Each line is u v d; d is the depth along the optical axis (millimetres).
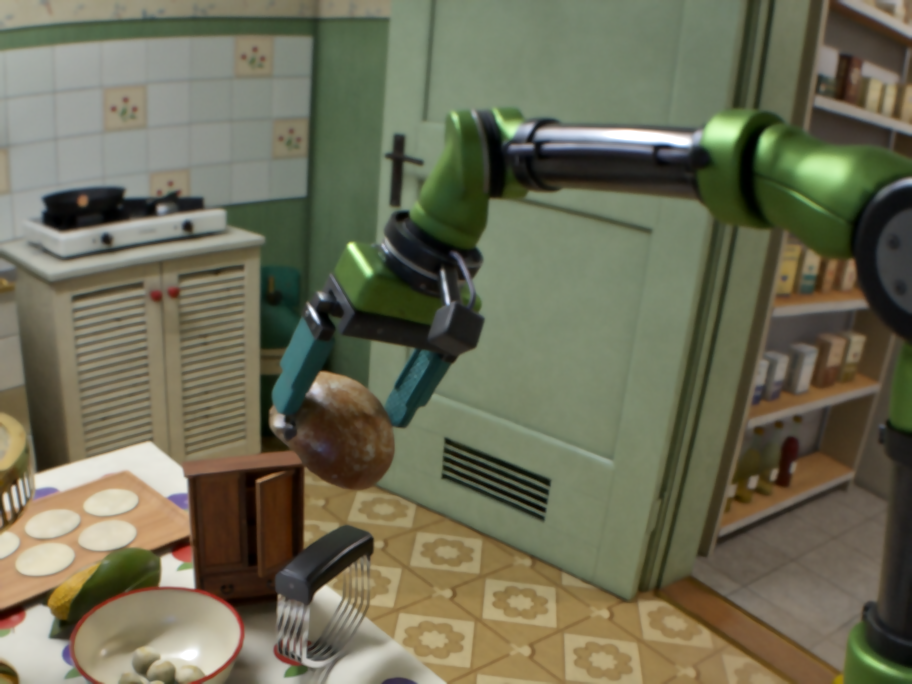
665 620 2425
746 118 357
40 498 1167
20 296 2399
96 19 2201
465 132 488
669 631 2386
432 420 2618
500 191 523
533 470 2472
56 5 2099
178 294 2364
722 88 1627
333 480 650
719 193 378
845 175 323
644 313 2034
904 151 2463
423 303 581
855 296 2538
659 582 2534
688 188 403
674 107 1719
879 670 400
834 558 2793
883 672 398
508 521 2614
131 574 969
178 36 2391
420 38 2000
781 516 2989
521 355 2336
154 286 2334
